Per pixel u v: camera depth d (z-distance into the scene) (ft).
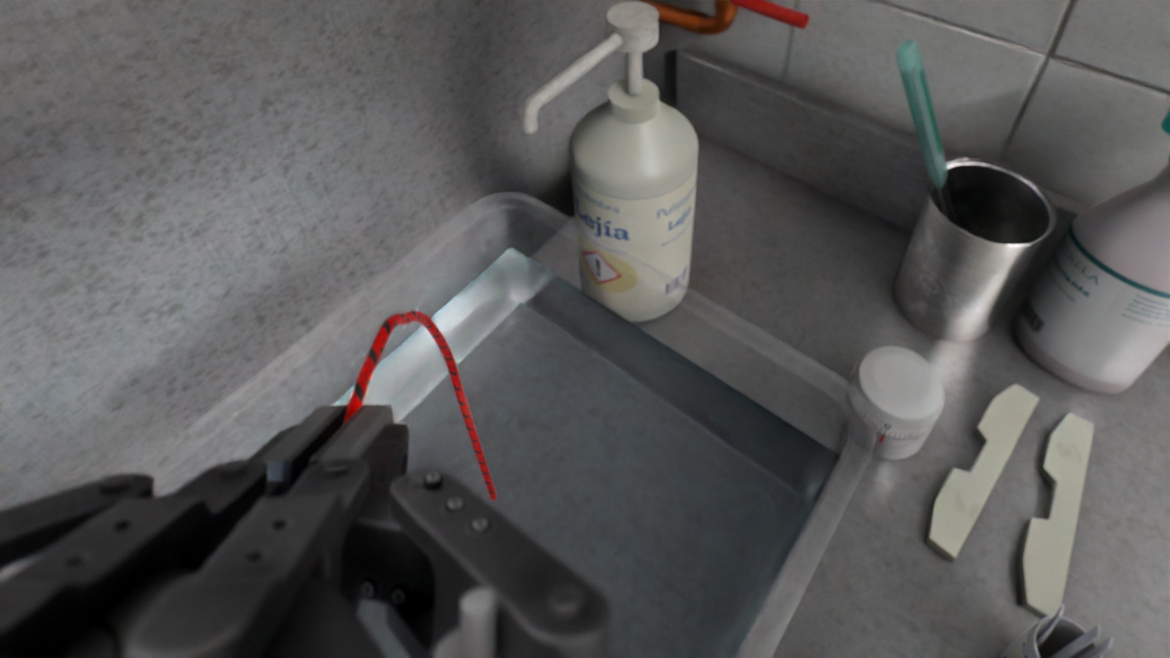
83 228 1.149
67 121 1.069
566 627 0.307
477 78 1.776
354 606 0.431
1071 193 1.886
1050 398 1.800
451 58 1.674
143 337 1.313
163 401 1.403
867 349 1.910
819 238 2.206
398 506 0.419
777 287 2.066
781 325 1.969
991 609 1.453
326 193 1.529
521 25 1.833
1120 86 1.666
